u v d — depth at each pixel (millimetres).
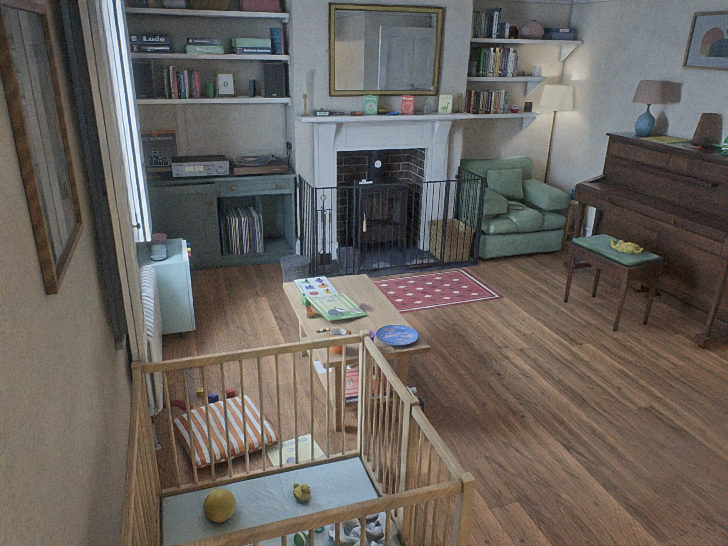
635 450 2698
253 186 4549
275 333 3712
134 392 1887
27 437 996
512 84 5396
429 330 3793
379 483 2319
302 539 2030
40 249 1199
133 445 1640
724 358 3523
